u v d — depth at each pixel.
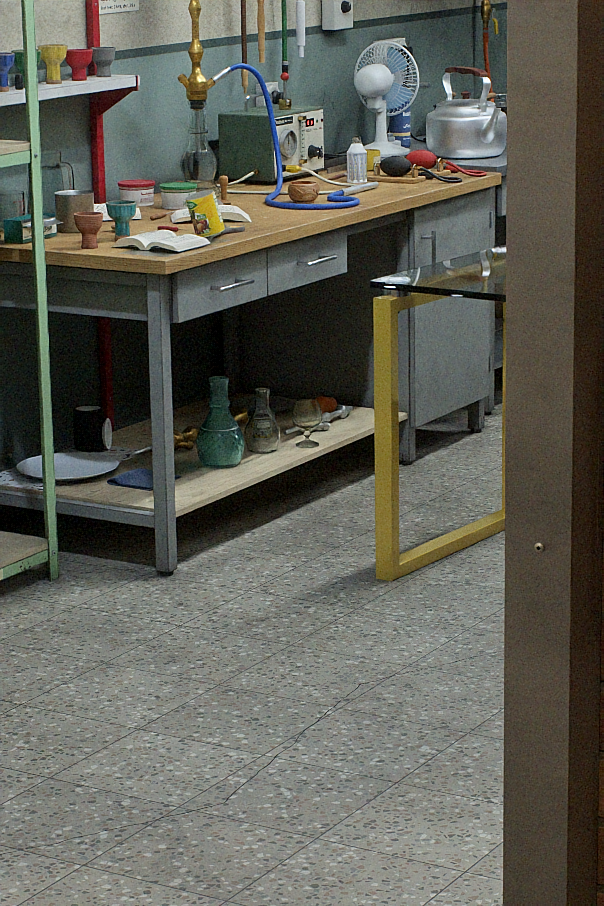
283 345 6.960
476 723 4.732
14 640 5.293
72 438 6.489
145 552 5.964
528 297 2.026
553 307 2.016
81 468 6.136
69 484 6.013
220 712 4.818
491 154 7.345
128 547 6.010
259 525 6.193
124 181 6.467
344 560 5.866
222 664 5.110
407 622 5.375
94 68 6.343
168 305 5.610
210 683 4.991
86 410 6.389
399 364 6.727
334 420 6.666
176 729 4.726
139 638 5.293
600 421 2.083
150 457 6.278
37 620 5.433
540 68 1.973
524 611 2.097
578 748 2.125
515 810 2.149
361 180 6.817
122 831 4.226
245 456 6.272
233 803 4.345
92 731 4.722
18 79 5.936
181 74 6.491
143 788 4.423
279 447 6.364
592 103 1.991
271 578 5.727
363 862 4.077
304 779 4.455
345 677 5.015
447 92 7.475
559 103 1.971
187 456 6.282
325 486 6.575
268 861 4.088
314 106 6.977
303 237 6.044
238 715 4.799
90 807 4.337
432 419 6.837
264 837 4.190
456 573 5.743
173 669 5.083
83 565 5.860
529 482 2.066
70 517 6.300
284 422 6.652
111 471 6.137
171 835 4.205
